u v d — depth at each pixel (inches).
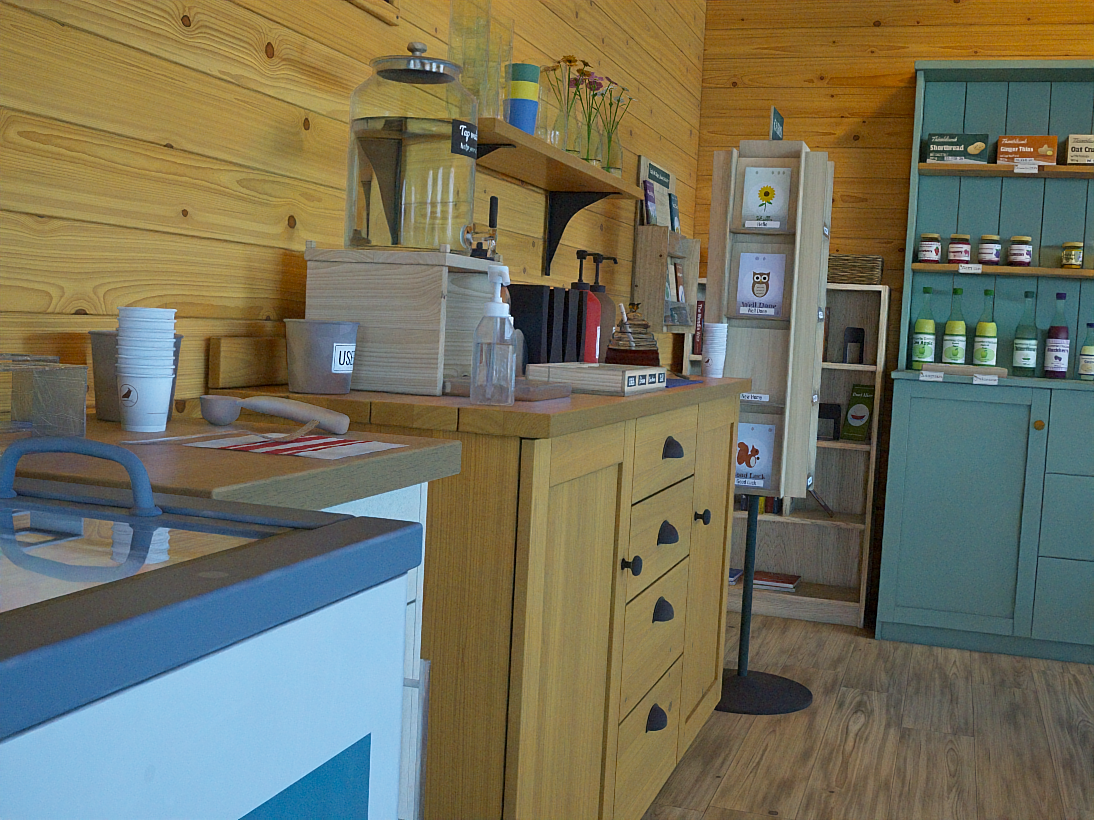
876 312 176.04
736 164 129.43
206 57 64.67
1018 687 142.79
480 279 76.76
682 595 99.63
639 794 89.86
